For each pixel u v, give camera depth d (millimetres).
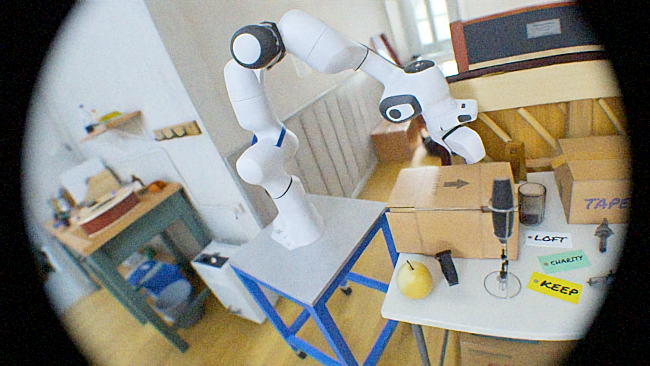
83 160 2332
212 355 1428
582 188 535
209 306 1807
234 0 1390
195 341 1554
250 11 1492
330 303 1525
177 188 1544
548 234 593
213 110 1244
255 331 1504
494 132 901
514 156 745
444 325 515
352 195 2397
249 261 939
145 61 1163
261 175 751
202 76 1200
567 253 528
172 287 1780
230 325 1599
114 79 1360
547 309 448
